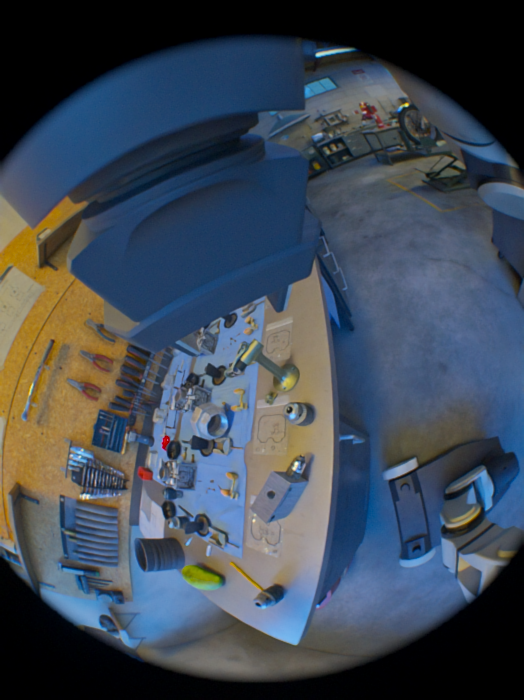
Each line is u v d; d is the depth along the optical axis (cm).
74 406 53.0
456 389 68.3
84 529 33.2
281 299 13.1
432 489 47.8
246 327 63.6
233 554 28.4
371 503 74.6
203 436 44.2
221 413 45.4
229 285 7.2
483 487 23.3
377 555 52.7
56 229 37.8
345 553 36.4
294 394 40.2
